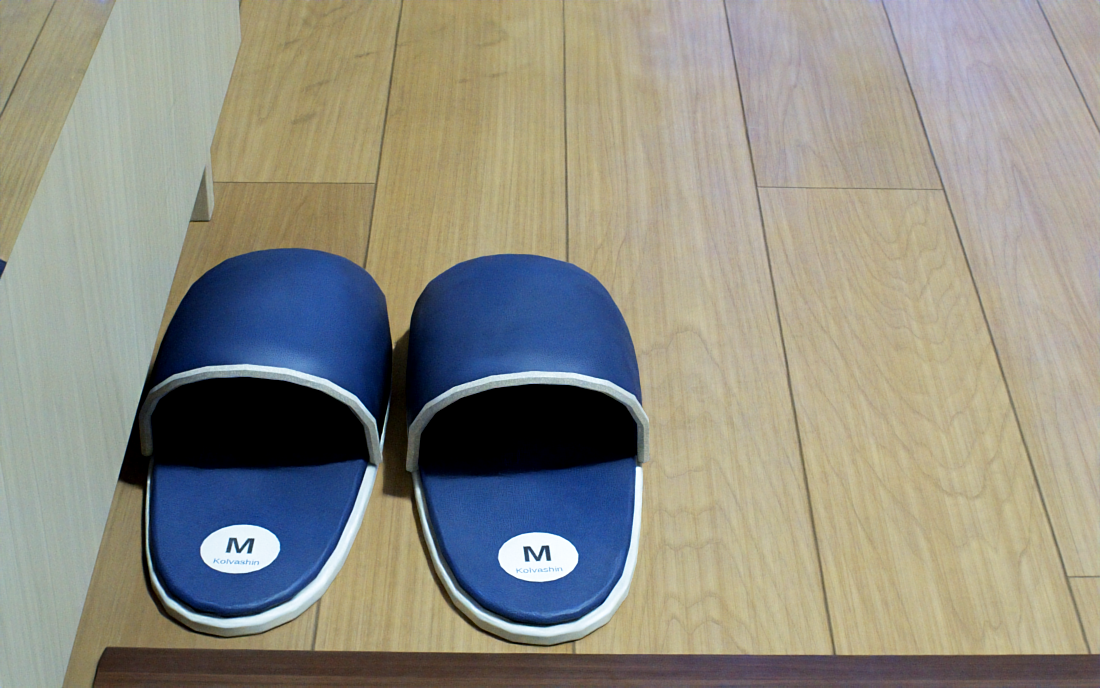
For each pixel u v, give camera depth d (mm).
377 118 1230
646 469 949
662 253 1107
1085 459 959
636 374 946
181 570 864
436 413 960
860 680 828
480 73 1281
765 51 1313
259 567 866
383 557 894
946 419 984
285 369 893
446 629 856
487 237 1118
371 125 1223
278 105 1243
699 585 881
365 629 855
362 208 1142
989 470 951
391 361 997
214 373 892
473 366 905
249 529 887
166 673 825
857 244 1117
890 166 1190
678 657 842
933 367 1020
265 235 1117
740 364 1021
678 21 1348
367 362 940
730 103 1253
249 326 921
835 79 1282
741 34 1334
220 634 848
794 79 1281
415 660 835
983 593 879
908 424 980
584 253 1106
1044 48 1325
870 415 986
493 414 960
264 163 1183
